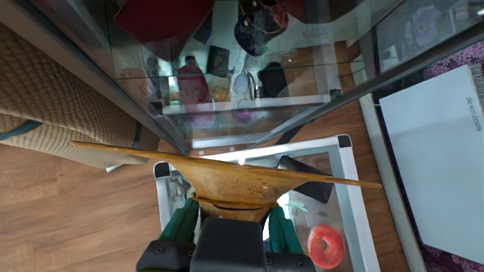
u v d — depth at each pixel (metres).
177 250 0.127
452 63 1.076
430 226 1.238
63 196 1.297
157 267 0.116
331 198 1.519
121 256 1.303
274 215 0.194
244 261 0.093
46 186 1.292
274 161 1.116
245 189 0.193
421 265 1.443
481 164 0.974
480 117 0.945
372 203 1.556
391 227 1.555
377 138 1.539
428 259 1.405
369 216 1.542
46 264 1.253
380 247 1.528
